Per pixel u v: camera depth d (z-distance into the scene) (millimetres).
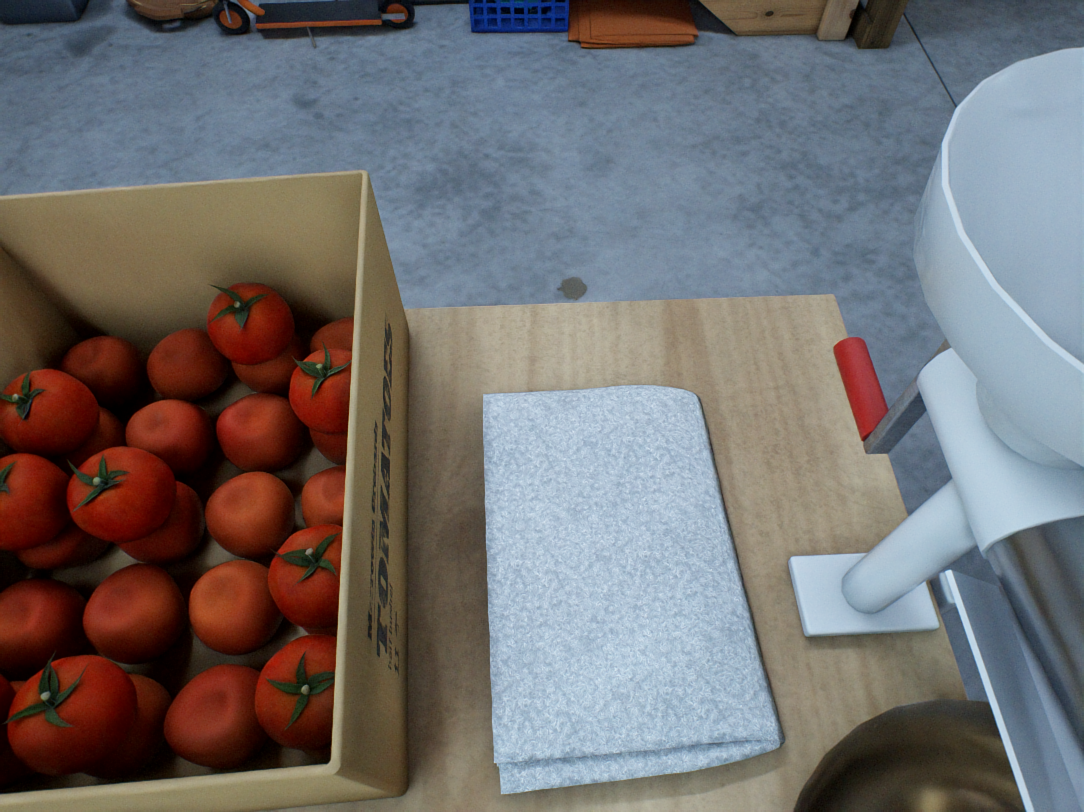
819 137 2141
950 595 536
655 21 2424
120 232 550
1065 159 322
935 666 521
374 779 386
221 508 519
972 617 344
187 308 631
